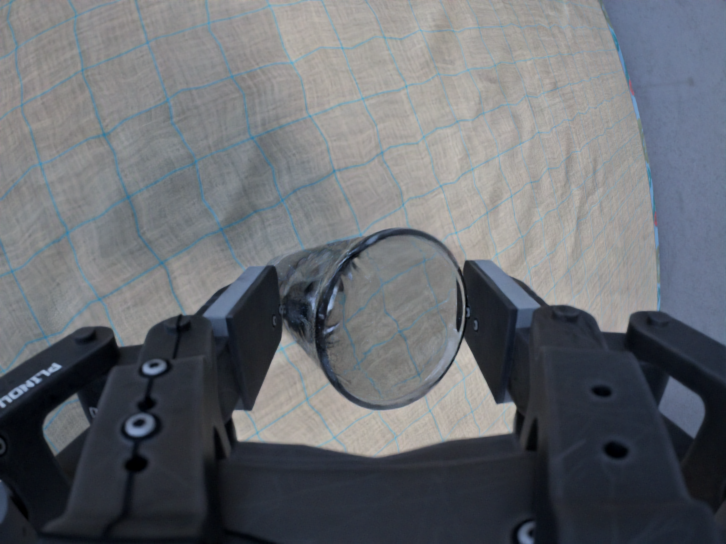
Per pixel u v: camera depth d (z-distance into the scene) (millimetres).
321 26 146
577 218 274
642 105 451
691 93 368
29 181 93
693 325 520
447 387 207
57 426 102
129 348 63
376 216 171
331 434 168
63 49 90
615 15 401
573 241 271
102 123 106
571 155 264
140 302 120
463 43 193
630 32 399
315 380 161
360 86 160
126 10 101
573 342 52
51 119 94
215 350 62
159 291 124
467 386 216
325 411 165
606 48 316
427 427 202
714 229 428
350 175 162
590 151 285
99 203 109
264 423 150
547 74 243
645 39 385
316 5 144
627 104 347
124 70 106
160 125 118
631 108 355
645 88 431
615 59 331
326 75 151
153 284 123
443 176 191
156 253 122
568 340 53
